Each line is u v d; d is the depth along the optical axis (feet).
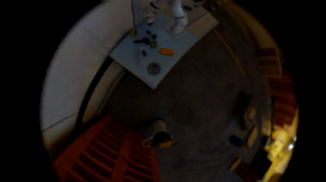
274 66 4.964
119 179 2.092
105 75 2.985
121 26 1.491
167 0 0.870
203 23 2.419
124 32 1.866
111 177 1.936
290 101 5.332
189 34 2.496
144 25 2.050
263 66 7.088
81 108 2.326
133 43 2.191
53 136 0.952
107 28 1.140
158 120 5.972
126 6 0.857
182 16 1.287
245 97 7.415
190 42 2.601
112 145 3.362
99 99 3.866
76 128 2.428
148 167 3.693
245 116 6.939
